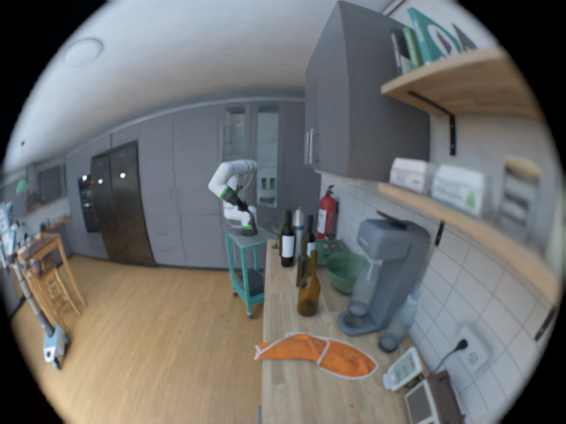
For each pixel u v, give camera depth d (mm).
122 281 2014
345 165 513
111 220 2053
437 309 441
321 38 524
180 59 865
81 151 1553
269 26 639
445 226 443
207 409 820
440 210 261
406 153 487
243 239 1586
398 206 722
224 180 1163
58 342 508
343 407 347
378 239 461
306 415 335
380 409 310
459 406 122
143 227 2142
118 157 1729
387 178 519
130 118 1884
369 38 322
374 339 583
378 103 427
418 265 505
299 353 536
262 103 1741
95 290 1658
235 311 1867
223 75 1368
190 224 2225
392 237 458
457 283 370
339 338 611
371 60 363
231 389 1029
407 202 367
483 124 209
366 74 388
